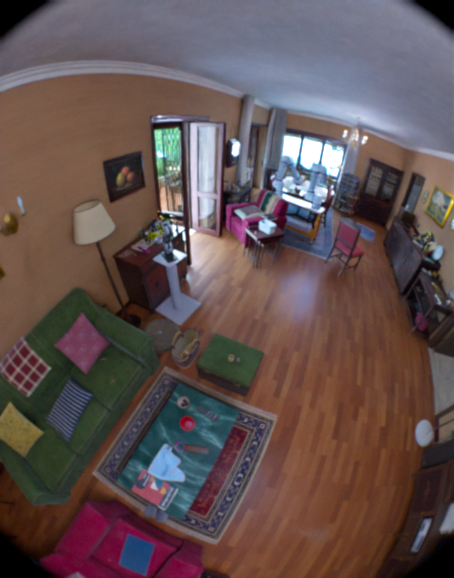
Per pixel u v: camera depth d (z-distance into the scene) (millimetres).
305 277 3380
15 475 487
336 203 6311
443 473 606
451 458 695
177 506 852
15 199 907
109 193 1792
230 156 3803
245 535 884
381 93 1179
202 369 1808
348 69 942
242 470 1386
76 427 1156
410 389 1859
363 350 2351
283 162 3764
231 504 1132
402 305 2998
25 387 1045
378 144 4421
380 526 663
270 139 5692
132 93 1389
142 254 2178
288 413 1808
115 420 1496
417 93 717
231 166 4092
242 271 3395
